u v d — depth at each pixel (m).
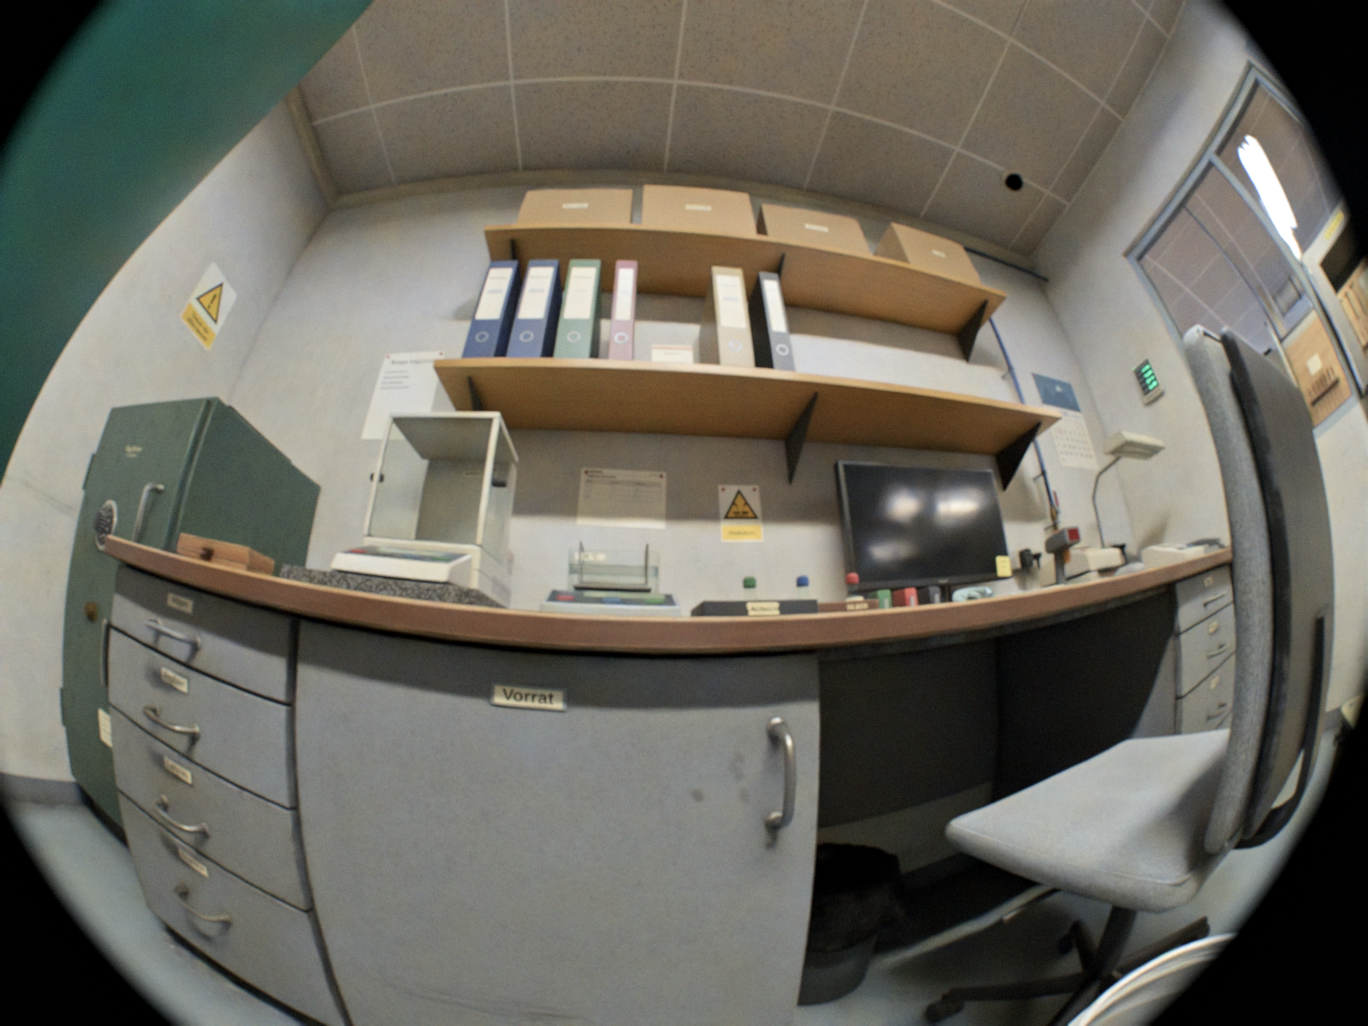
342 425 1.220
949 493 1.120
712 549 1.174
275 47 0.084
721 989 0.283
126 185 0.060
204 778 0.299
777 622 0.426
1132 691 0.557
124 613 0.351
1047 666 0.849
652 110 1.448
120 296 0.600
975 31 0.872
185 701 0.334
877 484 1.111
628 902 0.332
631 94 1.379
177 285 0.840
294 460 1.163
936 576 1.029
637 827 0.368
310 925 0.251
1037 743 0.805
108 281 0.087
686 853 0.359
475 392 1.072
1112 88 0.780
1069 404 1.516
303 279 1.448
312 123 1.216
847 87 1.269
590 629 0.411
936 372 1.472
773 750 0.406
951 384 1.460
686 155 1.647
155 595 0.376
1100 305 1.435
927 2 0.831
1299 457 0.118
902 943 0.564
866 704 0.996
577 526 1.170
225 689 0.356
